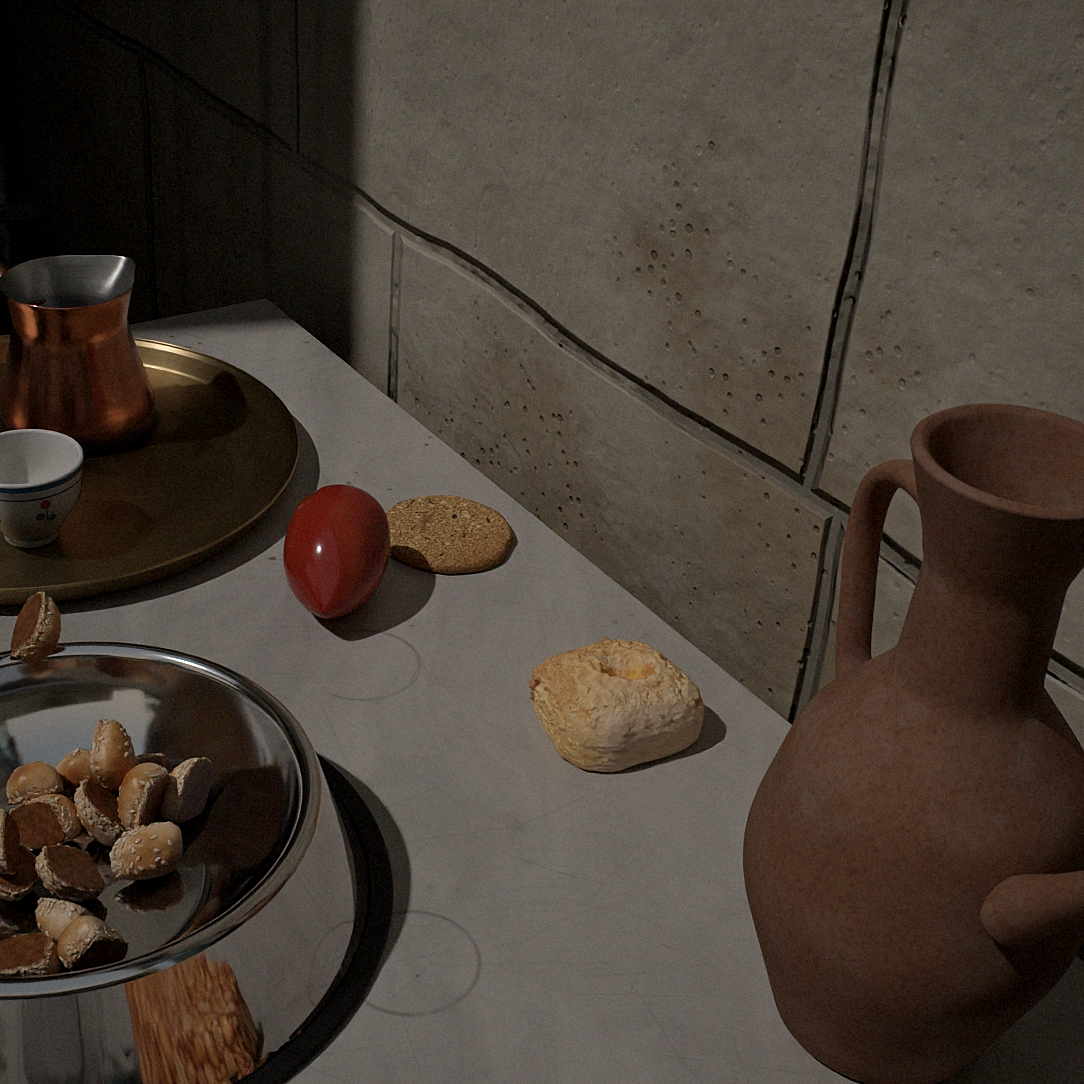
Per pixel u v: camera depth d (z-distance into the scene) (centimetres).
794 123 73.0
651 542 90.9
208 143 127.0
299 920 59.6
